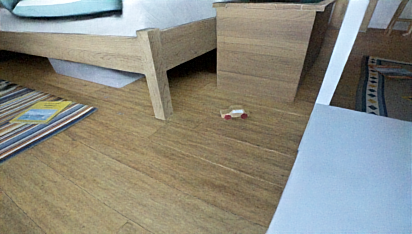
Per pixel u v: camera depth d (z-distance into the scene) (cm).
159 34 66.9
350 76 119.3
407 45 180.1
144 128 82.3
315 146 38.9
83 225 48.4
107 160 67.7
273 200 52.8
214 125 82.2
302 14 69.8
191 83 116.7
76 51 89.0
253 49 87.0
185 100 100.3
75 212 51.5
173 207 52.4
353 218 26.4
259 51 86.2
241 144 72.1
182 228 47.5
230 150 69.8
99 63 85.8
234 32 86.3
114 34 75.2
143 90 111.8
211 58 154.1
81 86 121.2
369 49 168.7
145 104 98.6
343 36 40.9
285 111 88.8
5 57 185.4
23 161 68.2
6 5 84.1
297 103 94.1
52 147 74.2
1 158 68.8
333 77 46.9
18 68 162.2
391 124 43.6
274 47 82.1
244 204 52.3
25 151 72.5
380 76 117.2
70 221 49.4
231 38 88.7
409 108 86.3
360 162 34.8
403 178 31.3
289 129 78.1
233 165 64.1
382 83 108.8
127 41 69.8
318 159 36.0
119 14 68.0
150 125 83.9
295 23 72.7
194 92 107.1
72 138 78.6
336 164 34.8
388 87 104.5
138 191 57.0
